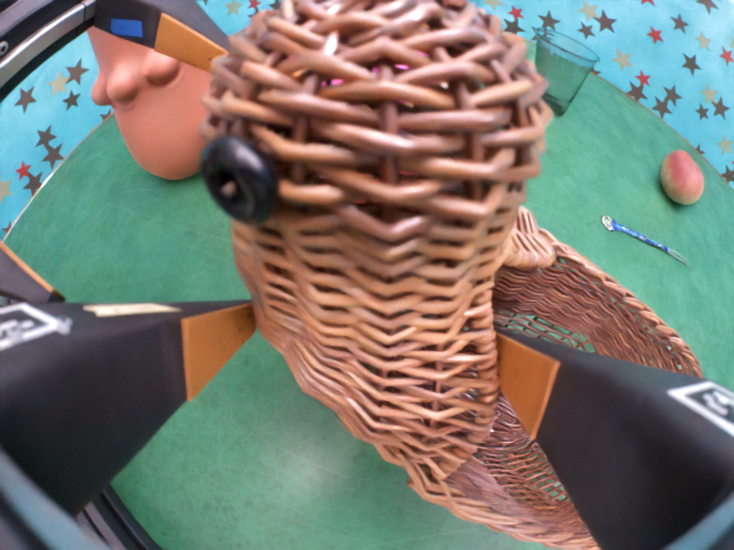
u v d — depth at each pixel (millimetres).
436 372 77
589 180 303
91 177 347
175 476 177
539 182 298
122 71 167
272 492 177
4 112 202
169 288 252
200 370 64
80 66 308
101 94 180
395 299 62
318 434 198
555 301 156
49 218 317
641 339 131
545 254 101
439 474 87
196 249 270
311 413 205
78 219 306
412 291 63
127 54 161
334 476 184
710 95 258
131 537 131
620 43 363
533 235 108
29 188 339
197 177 316
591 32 395
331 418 203
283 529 164
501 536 154
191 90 229
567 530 87
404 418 81
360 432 87
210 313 70
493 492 122
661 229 271
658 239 264
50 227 307
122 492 163
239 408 206
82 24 60
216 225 282
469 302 76
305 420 202
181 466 182
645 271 245
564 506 118
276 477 183
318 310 65
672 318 218
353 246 51
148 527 151
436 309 66
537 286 156
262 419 202
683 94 321
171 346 54
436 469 88
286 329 80
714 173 348
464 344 80
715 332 201
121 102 197
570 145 332
